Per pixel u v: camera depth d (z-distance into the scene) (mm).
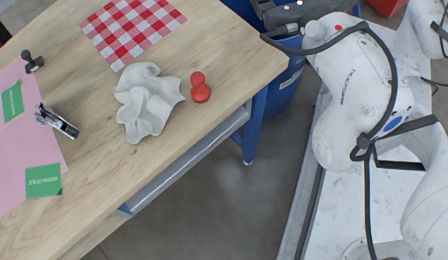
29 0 1918
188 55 708
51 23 770
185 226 1337
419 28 622
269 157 1445
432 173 251
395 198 746
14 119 661
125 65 704
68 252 1133
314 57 346
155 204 1375
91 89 683
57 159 622
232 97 666
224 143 1475
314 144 384
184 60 703
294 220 1192
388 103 273
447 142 282
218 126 768
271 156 1446
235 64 696
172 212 1361
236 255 1286
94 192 596
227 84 678
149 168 613
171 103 651
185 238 1317
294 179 1404
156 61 704
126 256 1286
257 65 694
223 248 1298
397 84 272
